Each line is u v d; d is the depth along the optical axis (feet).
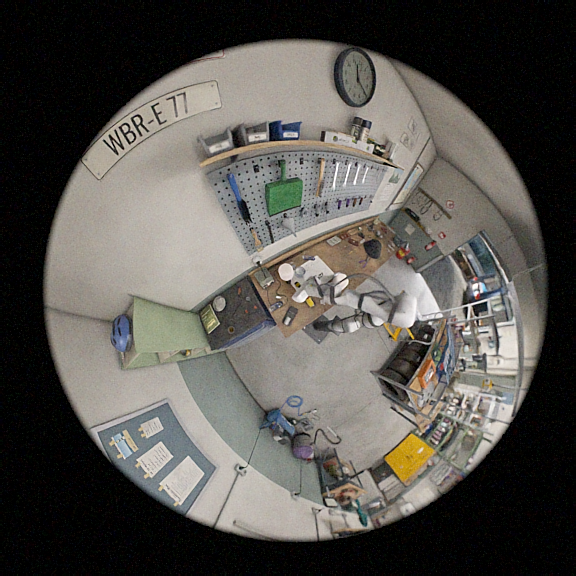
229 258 2.461
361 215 4.017
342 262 3.826
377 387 4.499
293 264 3.769
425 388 1.818
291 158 1.099
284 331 3.084
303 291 2.159
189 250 1.545
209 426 1.433
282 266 2.728
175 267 1.536
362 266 3.796
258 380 4.883
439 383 1.820
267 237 2.561
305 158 1.167
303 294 2.166
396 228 7.111
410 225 5.727
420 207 4.115
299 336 5.766
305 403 4.429
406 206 5.076
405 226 6.201
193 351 2.762
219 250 2.077
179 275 1.738
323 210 2.678
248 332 3.172
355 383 4.747
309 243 3.857
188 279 2.009
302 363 5.280
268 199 1.575
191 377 2.343
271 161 1.037
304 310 3.282
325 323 3.812
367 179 2.057
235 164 0.843
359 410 4.022
